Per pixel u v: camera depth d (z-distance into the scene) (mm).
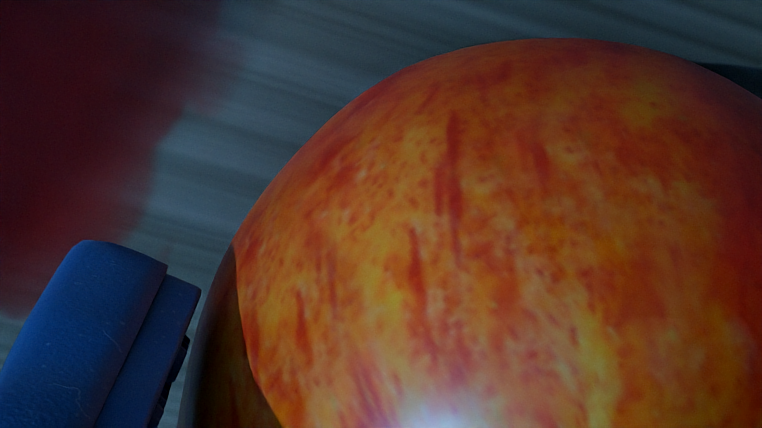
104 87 152
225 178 160
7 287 167
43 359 108
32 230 162
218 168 160
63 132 155
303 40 151
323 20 150
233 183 161
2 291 167
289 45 151
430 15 150
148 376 111
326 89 155
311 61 153
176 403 179
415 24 151
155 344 115
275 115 156
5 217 161
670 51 154
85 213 161
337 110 156
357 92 155
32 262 165
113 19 148
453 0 149
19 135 155
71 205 161
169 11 148
